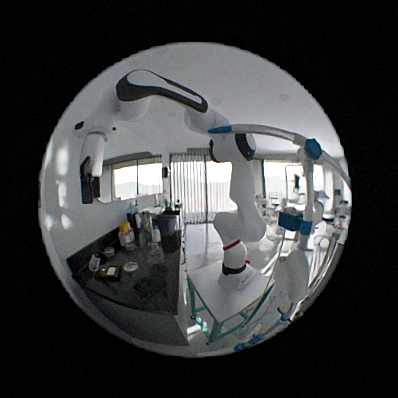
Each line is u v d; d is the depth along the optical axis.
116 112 0.177
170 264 0.452
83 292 0.185
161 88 0.144
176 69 0.551
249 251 1.845
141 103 0.170
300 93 0.448
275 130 0.177
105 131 0.179
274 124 1.656
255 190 4.839
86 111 0.241
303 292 0.095
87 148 0.143
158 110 1.301
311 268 0.747
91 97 0.213
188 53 0.326
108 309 0.204
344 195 1.255
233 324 0.499
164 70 0.539
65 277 0.114
